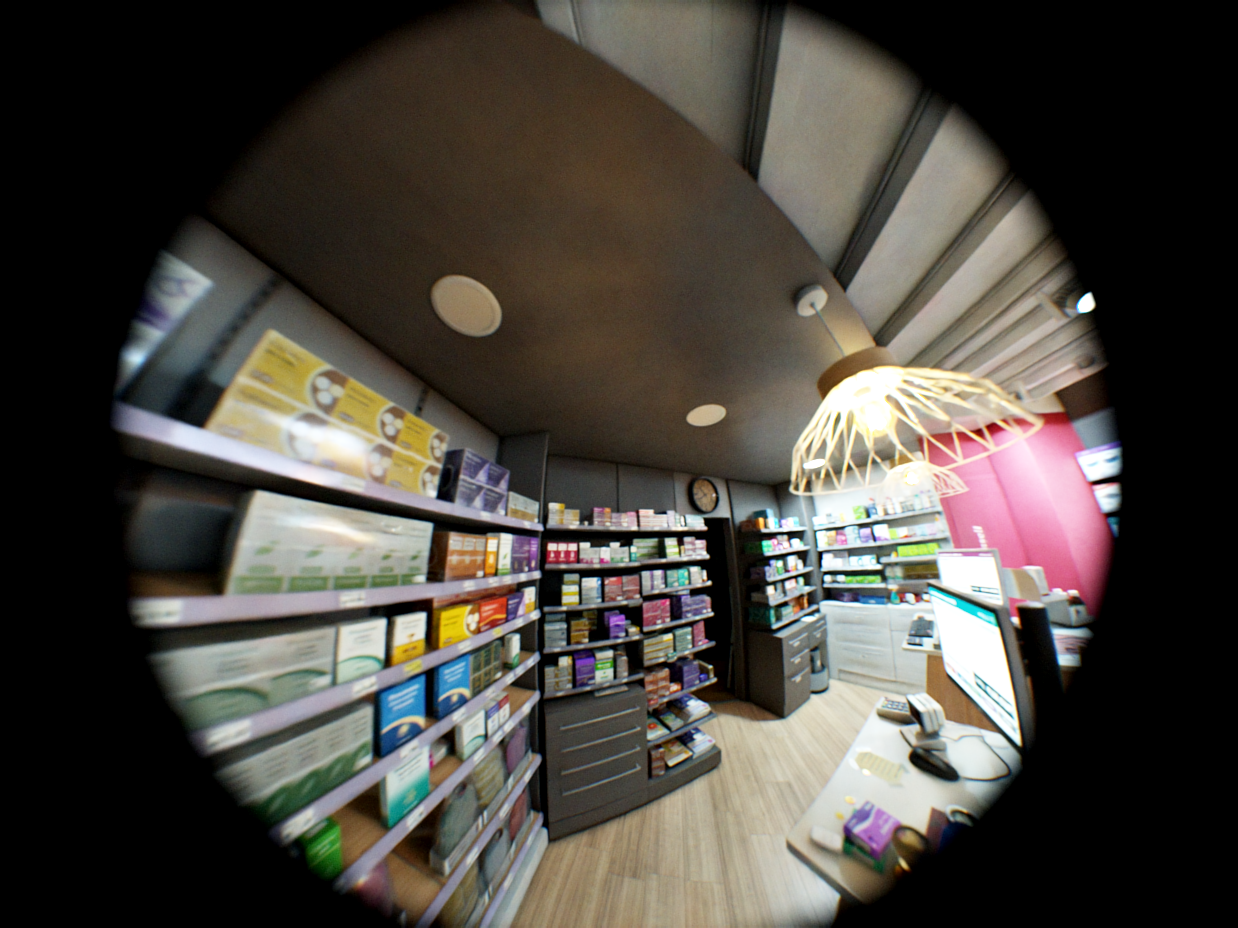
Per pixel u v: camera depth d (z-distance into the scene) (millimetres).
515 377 1004
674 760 1128
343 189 296
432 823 468
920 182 389
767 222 431
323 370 364
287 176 236
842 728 1212
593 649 1312
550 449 1783
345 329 609
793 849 230
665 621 1433
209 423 202
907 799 237
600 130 293
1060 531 921
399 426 553
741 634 2067
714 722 1607
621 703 1108
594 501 1881
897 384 436
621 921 401
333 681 314
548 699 1096
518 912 410
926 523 1649
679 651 1401
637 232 484
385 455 511
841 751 1025
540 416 1332
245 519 242
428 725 476
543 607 1205
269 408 275
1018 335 763
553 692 1053
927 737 333
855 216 605
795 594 2142
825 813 274
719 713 1715
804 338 765
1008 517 1324
